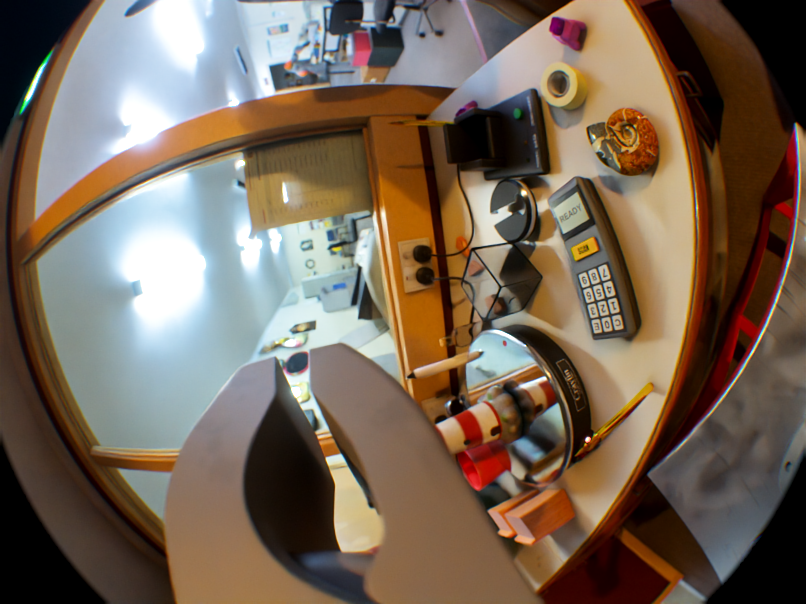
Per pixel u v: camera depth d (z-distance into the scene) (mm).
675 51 162
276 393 67
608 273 210
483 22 451
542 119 252
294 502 59
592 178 224
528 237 333
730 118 203
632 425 211
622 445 222
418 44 1794
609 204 214
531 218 307
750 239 283
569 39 152
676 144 118
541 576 352
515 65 256
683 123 102
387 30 1951
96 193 314
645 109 132
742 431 66
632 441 208
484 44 494
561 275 307
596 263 222
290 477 63
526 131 274
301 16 3900
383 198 563
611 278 207
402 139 547
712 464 90
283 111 453
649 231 176
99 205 353
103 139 753
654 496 607
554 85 210
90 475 346
